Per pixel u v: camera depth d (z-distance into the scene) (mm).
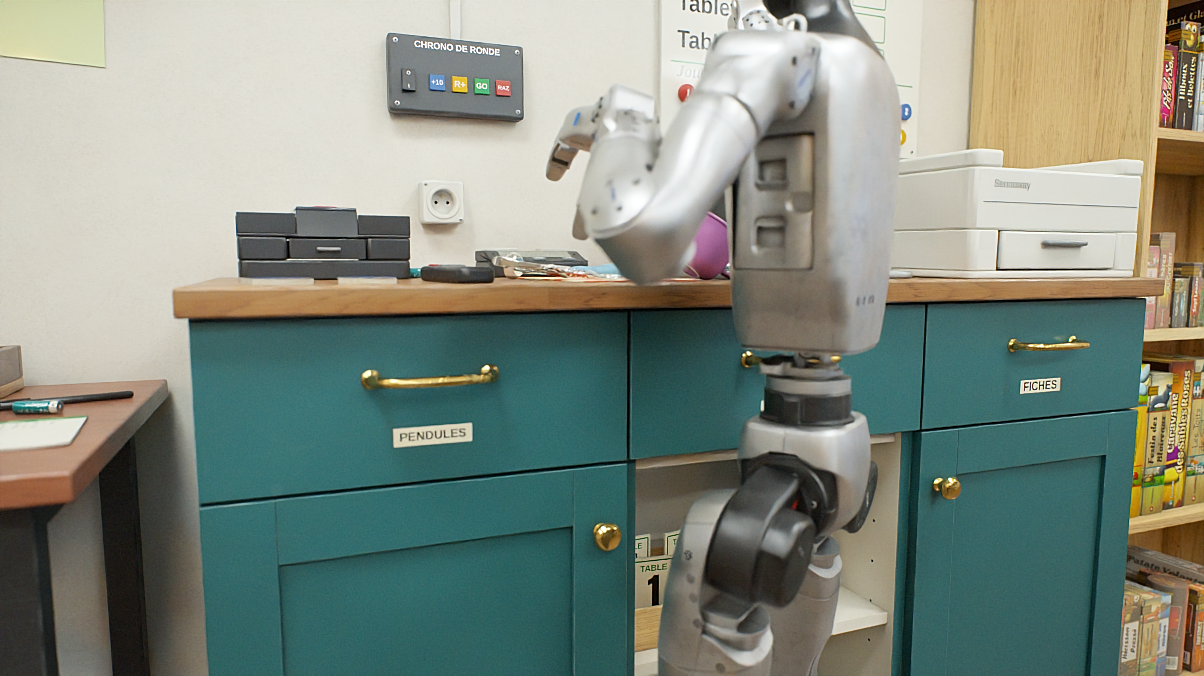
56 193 1089
